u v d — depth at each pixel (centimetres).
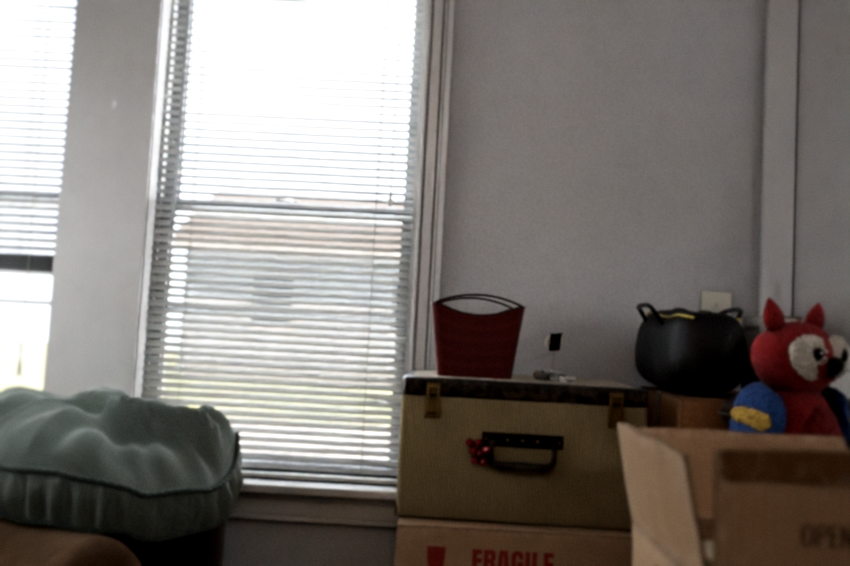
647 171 198.6
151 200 202.3
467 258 198.1
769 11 198.5
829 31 200.2
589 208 198.3
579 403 155.2
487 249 198.2
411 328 195.9
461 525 150.9
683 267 196.9
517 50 201.3
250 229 201.4
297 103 203.4
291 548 194.4
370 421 198.1
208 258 201.3
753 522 53.2
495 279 197.6
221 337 200.5
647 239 197.5
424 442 155.7
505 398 155.6
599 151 199.2
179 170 211.6
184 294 201.7
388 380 198.8
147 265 201.9
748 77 199.6
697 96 199.6
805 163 198.1
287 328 199.6
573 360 195.9
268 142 202.8
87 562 130.4
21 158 205.0
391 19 205.4
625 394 154.7
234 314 200.7
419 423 155.9
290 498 193.1
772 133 196.5
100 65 202.2
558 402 155.4
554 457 152.7
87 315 198.1
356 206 202.6
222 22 205.2
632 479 69.6
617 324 196.3
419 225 197.5
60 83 205.5
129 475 144.1
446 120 197.9
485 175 199.4
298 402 198.5
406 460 155.6
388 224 201.8
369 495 190.3
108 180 200.2
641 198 198.2
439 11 201.0
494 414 155.5
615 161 198.9
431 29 201.3
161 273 205.9
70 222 199.7
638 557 70.2
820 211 197.3
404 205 201.2
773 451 53.2
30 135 205.2
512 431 155.2
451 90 201.0
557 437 154.3
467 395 155.9
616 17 201.3
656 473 61.2
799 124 198.8
